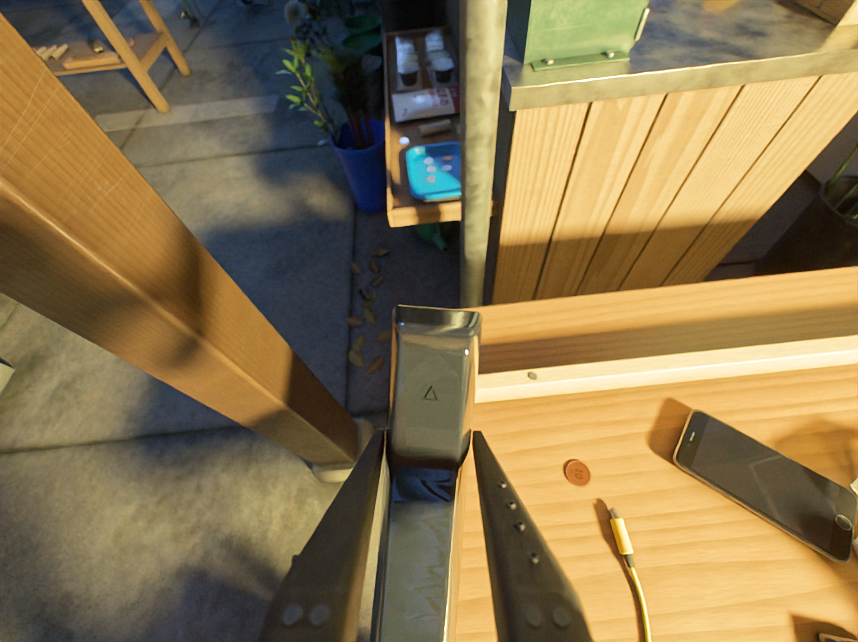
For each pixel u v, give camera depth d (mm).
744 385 389
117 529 1005
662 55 530
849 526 304
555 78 515
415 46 1182
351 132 1499
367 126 1372
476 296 765
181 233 372
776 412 371
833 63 517
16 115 230
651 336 428
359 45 1927
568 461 360
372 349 1260
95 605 914
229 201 1760
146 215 328
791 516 311
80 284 295
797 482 324
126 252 302
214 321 411
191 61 2693
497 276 874
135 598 916
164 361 413
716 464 337
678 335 426
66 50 2287
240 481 1052
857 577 297
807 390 381
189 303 372
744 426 366
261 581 917
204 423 1155
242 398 523
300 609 87
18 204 229
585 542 322
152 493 1051
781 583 298
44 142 245
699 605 294
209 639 862
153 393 1226
